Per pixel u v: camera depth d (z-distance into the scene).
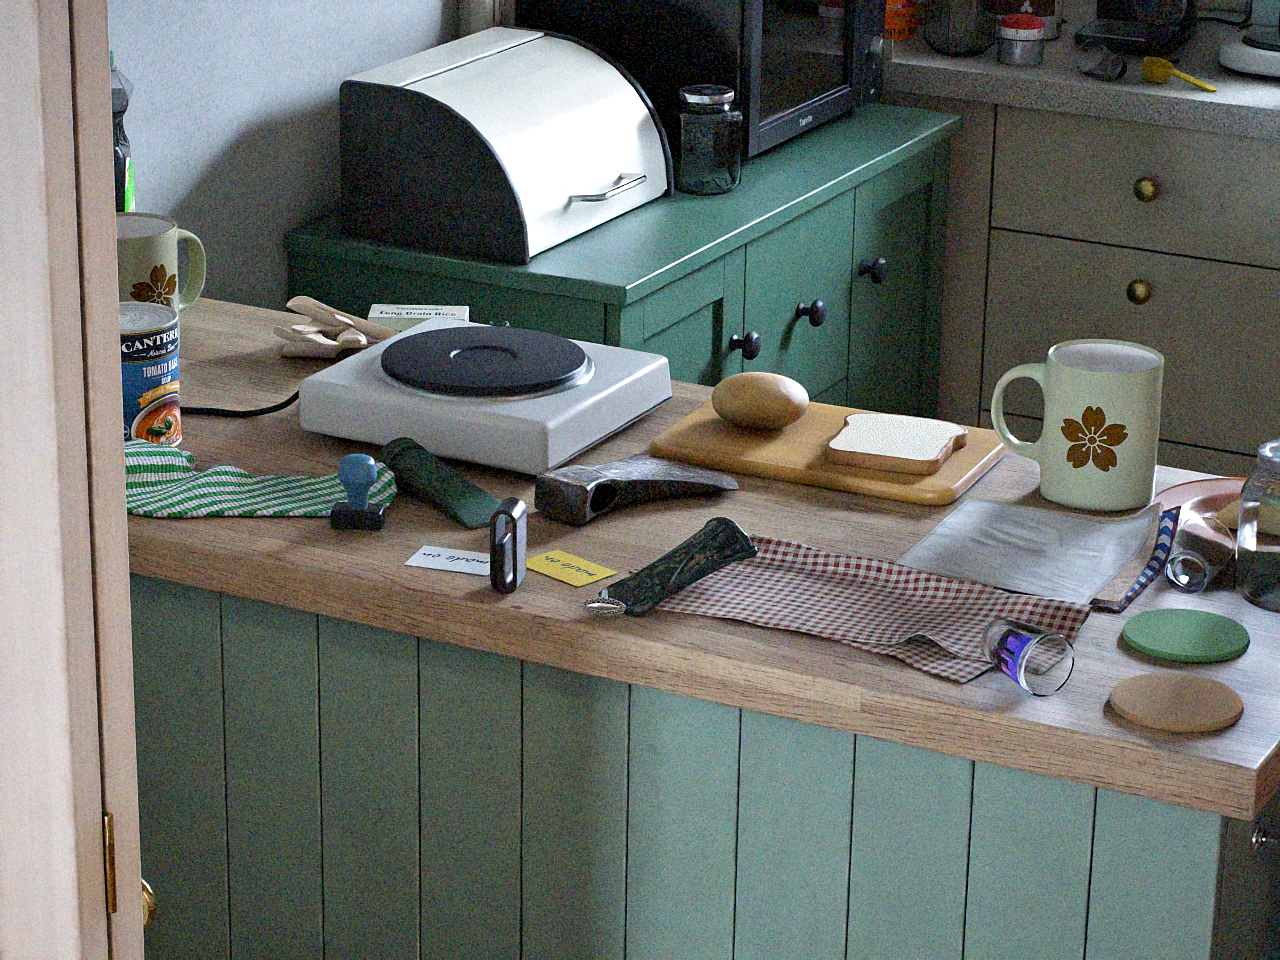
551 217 3.620
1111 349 2.758
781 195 3.880
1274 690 2.358
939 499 2.712
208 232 3.558
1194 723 2.284
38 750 1.752
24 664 1.738
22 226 1.652
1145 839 2.315
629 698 2.491
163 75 3.433
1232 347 4.293
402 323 3.447
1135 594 2.528
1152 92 4.219
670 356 3.671
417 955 2.662
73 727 1.742
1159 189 4.276
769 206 3.830
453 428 2.767
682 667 2.421
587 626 2.453
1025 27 4.336
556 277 3.534
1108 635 2.452
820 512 2.697
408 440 2.741
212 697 2.683
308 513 2.662
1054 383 2.702
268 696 2.655
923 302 4.335
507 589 2.510
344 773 2.641
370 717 2.611
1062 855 2.350
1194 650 2.411
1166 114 4.209
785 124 4.039
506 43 3.817
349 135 3.630
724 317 3.763
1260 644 2.440
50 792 1.758
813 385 4.033
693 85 3.880
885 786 2.403
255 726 2.671
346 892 2.677
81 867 1.771
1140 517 2.652
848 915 2.457
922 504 2.719
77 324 1.685
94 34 1.655
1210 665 2.400
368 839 2.649
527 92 3.690
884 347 4.243
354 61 3.766
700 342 3.735
